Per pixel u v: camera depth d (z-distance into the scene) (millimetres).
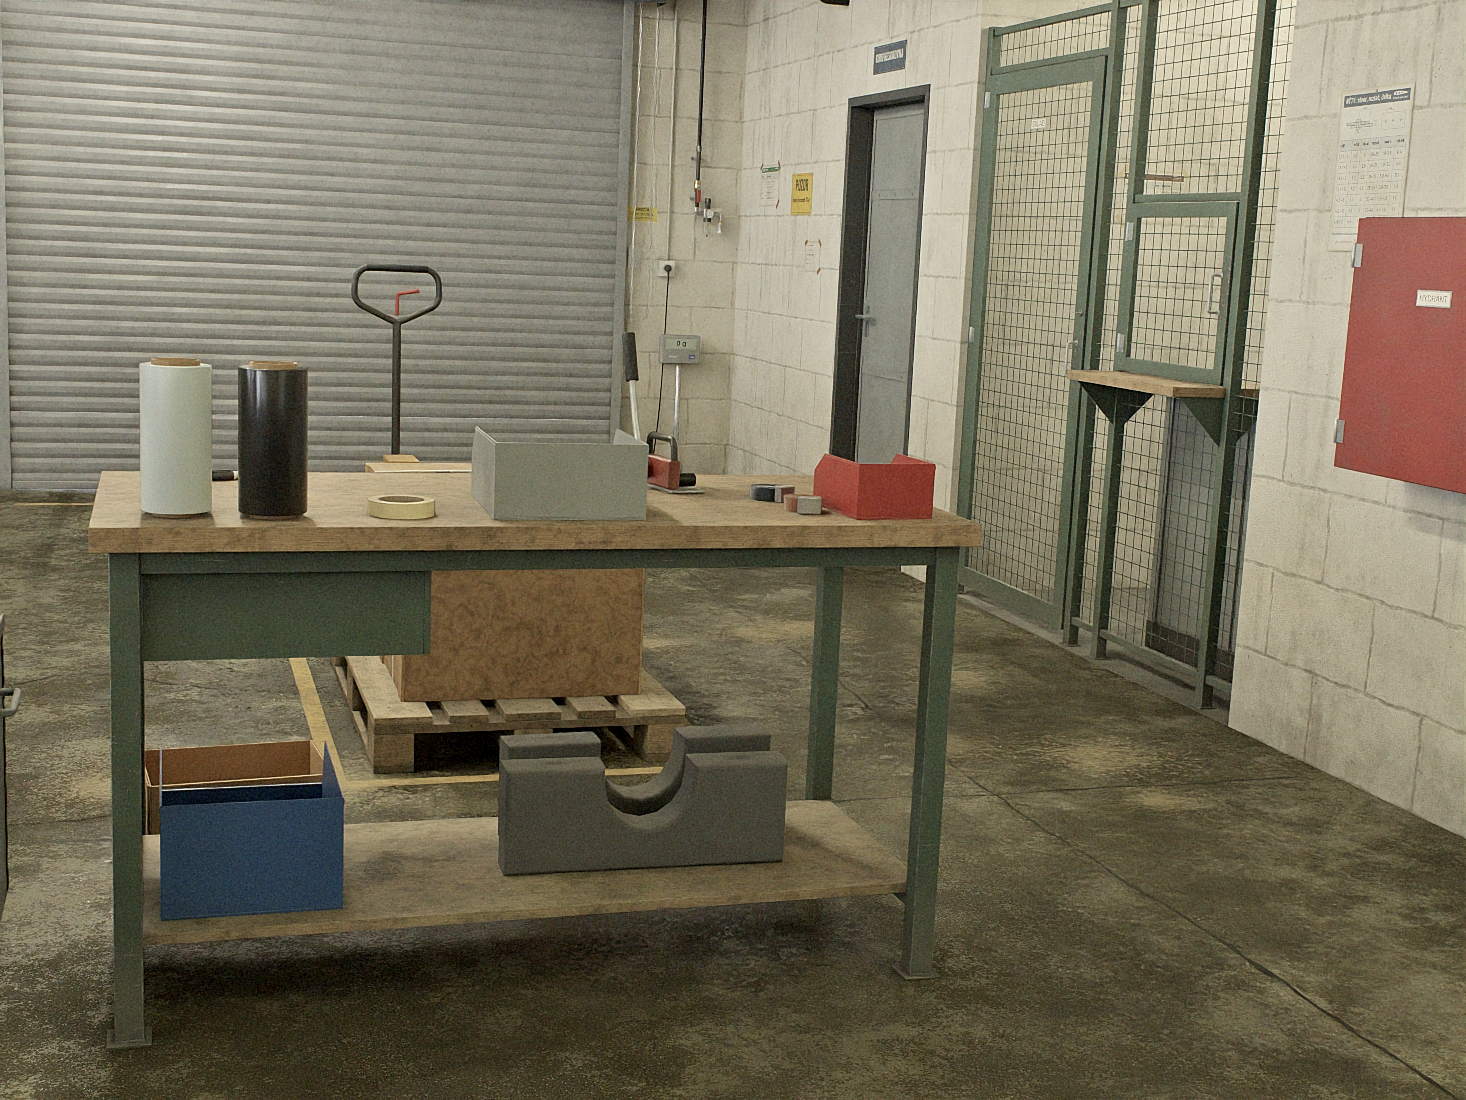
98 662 5439
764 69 9311
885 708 5320
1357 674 4719
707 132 9605
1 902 3187
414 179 9157
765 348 9330
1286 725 5020
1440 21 4394
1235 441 5363
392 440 7187
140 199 8774
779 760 3408
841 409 8375
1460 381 4048
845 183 8205
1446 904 3868
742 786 3382
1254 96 5195
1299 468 4953
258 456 2858
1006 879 3898
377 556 2916
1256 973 3440
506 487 2989
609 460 3028
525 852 3290
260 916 3048
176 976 3200
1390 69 4574
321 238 9062
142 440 2848
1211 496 5945
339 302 9130
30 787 4221
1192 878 3959
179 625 2884
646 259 9625
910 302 7790
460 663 4606
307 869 3068
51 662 5413
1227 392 5338
